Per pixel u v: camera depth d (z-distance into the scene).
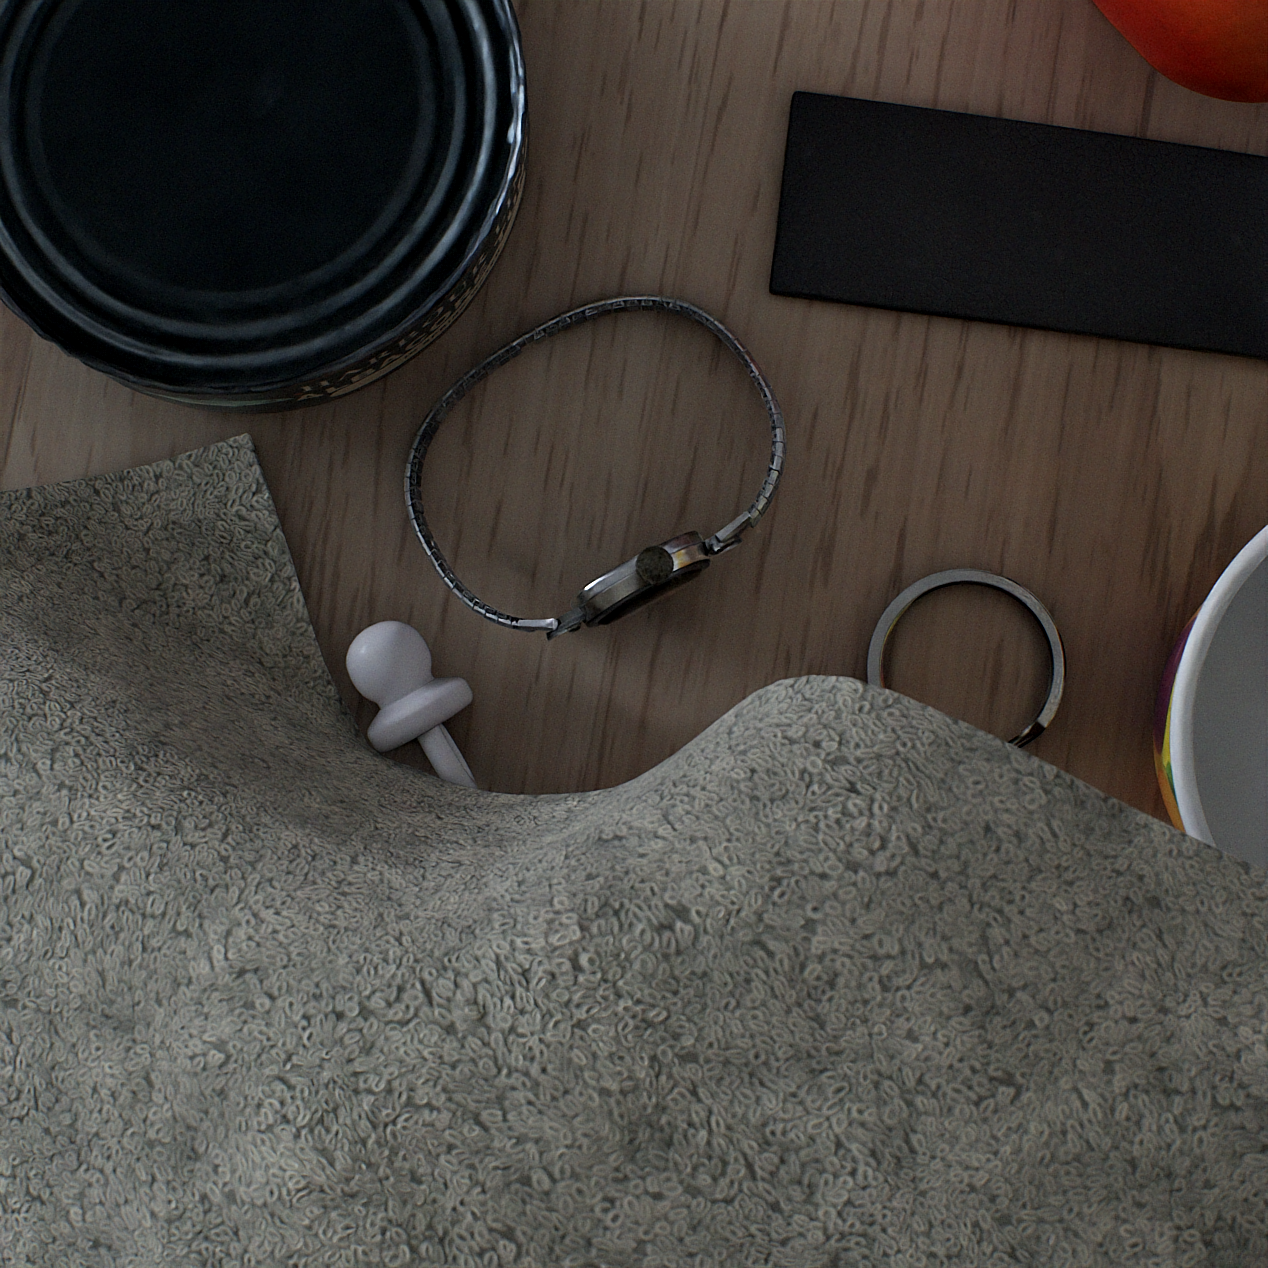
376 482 0.398
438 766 0.381
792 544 0.397
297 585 0.393
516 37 0.367
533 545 0.397
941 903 0.300
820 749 0.308
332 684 0.392
